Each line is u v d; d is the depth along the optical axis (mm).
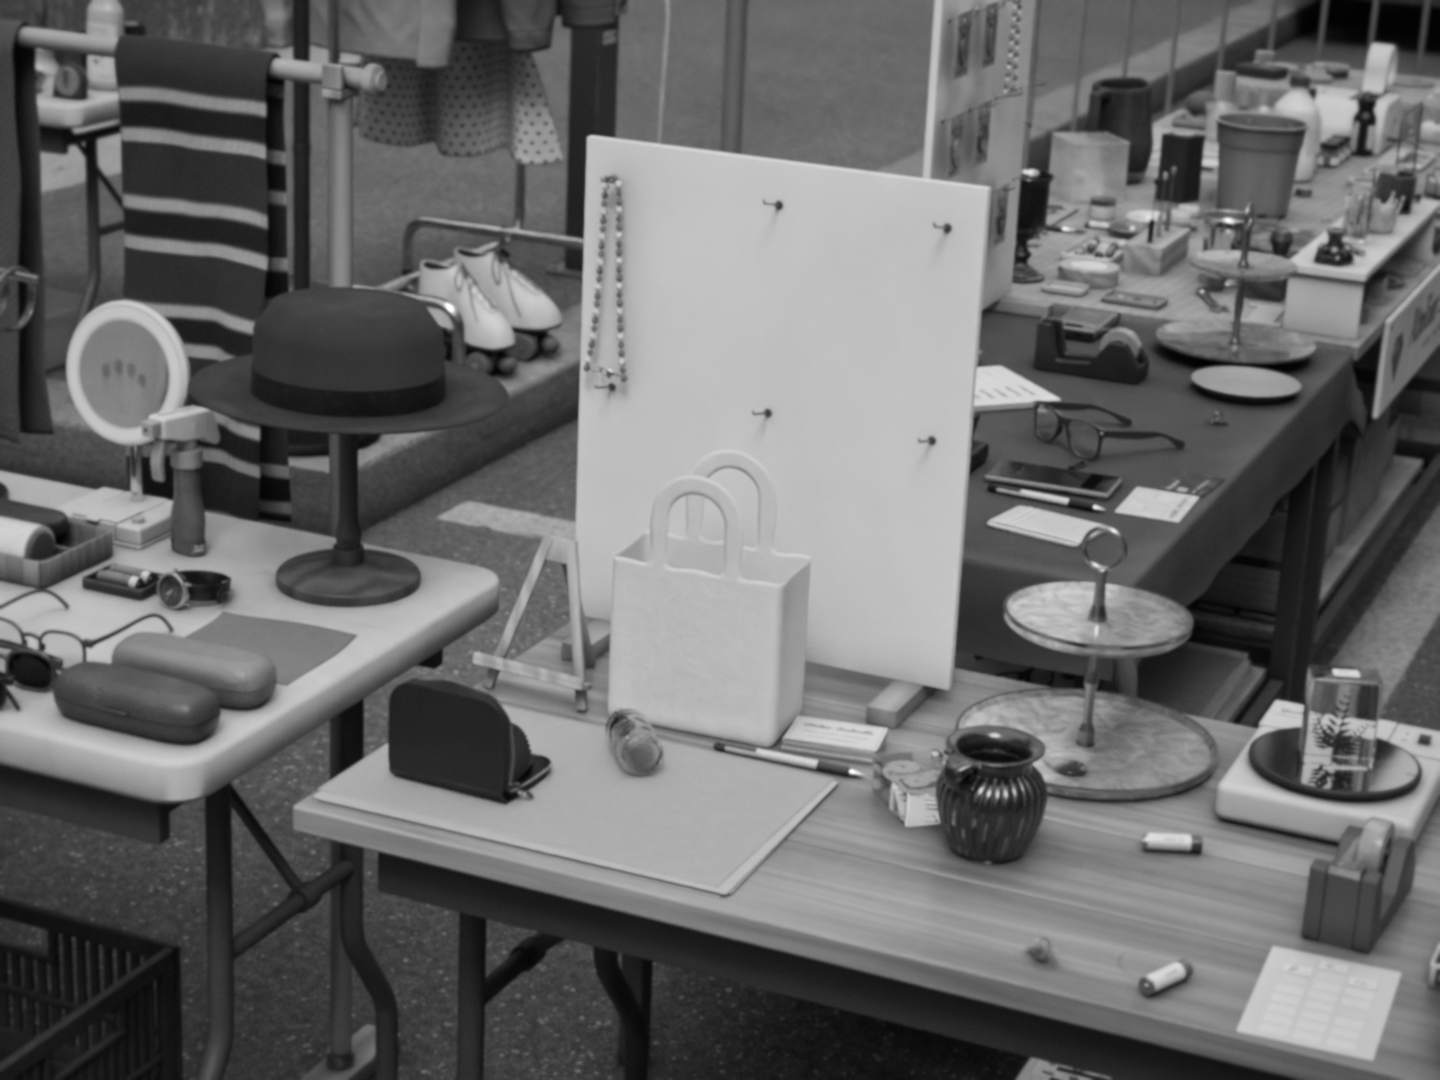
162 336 2911
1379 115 5344
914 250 2481
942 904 2202
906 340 2509
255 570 2875
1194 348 3765
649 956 2265
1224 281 4174
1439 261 4463
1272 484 3476
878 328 2518
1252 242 4431
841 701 2602
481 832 2284
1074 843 2322
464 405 2766
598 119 6603
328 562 2837
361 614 2765
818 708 2582
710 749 2479
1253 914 2209
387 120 5913
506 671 2558
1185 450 3370
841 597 2612
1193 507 3154
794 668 2511
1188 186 4786
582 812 2330
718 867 2240
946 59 3597
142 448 2982
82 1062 2969
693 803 2358
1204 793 2434
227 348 3024
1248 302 4130
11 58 3038
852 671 2676
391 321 2701
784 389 2575
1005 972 2096
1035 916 2189
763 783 2404
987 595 2946
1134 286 4196
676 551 2556
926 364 2508
